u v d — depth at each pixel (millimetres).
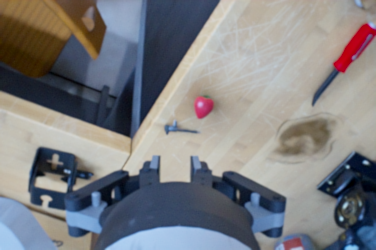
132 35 1360
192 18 483
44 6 796
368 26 347
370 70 403
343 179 510
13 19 808
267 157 496
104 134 470
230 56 377
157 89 516
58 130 430
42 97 1291
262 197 193
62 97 1354
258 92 414
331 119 455
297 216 618
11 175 481
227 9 340
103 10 1275
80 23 475
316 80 408
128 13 1294
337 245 700
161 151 469
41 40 858
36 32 841
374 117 460
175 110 422
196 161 261
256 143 474
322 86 403
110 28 1330
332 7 343
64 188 509
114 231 116
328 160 514
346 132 475
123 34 1353
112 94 1548
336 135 477
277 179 534
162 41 597
